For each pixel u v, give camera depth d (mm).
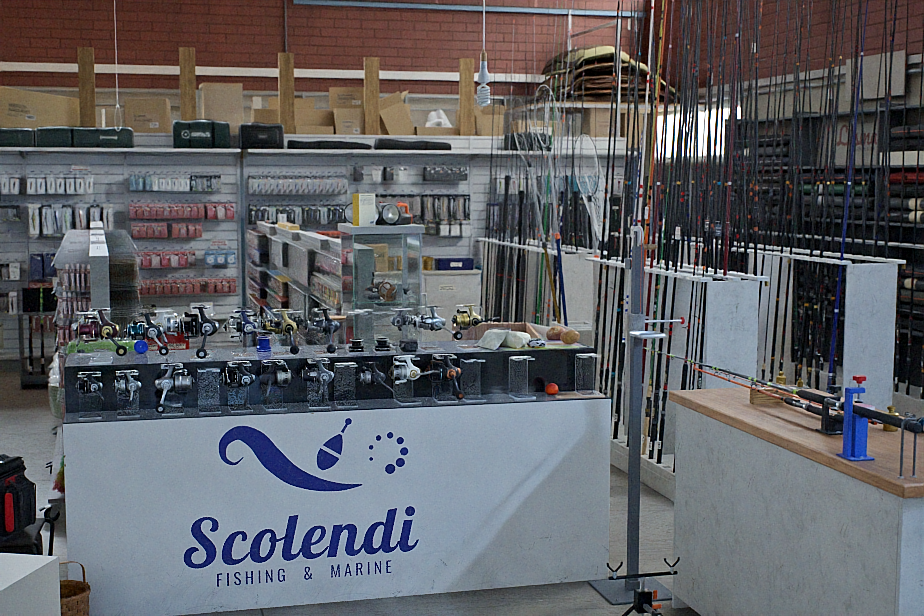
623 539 6028
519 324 8040
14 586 3900
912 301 9103
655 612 4291
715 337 6587
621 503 6695
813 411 4289
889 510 3569
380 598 5177
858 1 10217
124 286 6847
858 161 10249
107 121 11818
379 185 12096
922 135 9056
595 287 8208
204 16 13245
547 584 5359
